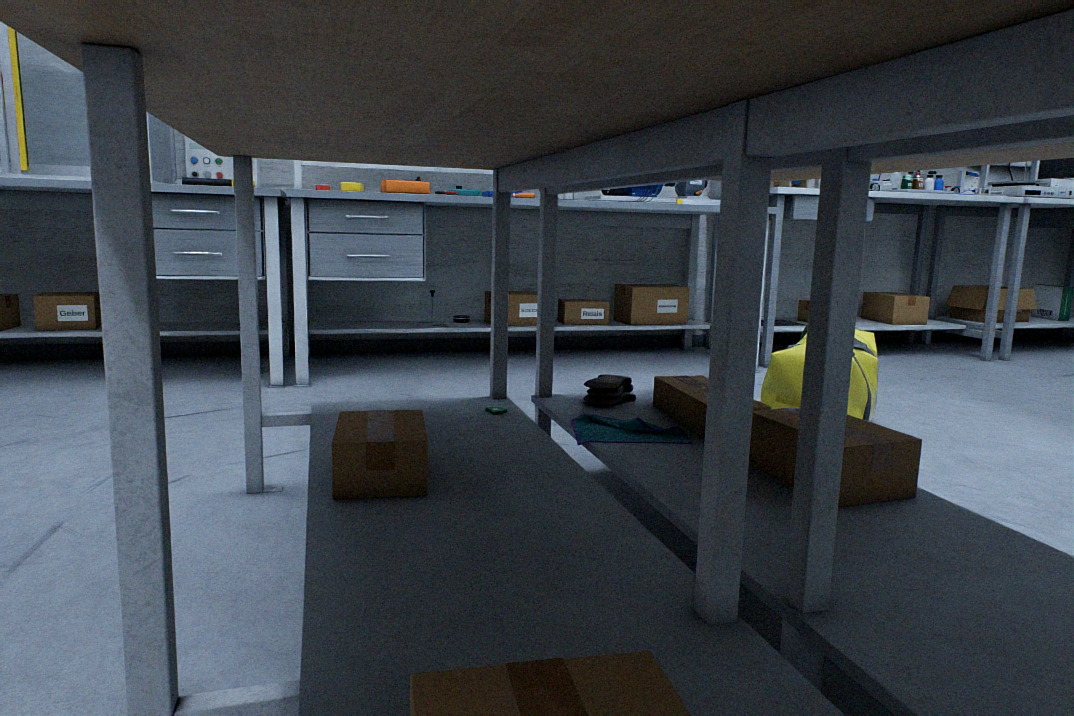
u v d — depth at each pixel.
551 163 1.508
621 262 4.299
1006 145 0.674
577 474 1.454
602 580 1.023
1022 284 5.119
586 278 4.257
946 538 1.200
